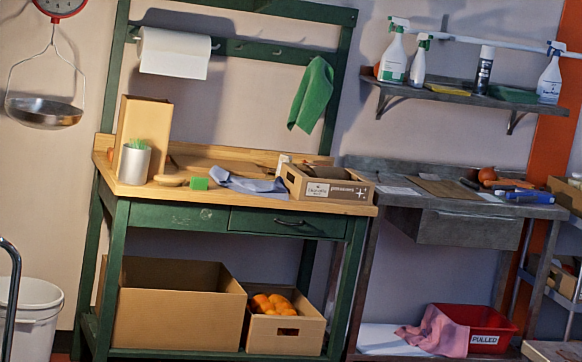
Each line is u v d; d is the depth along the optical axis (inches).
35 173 171.98
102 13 168.68
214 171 167.75
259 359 169.22
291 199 163.15
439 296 200.84
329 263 192.09
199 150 177.00
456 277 200.90
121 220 156.47
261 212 163.25
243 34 176.45
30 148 170.71
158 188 156.04
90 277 175.66
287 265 189.68
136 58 172.13
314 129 184.58
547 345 122.00
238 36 176.28
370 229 176.21
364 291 178.52
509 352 194.47
